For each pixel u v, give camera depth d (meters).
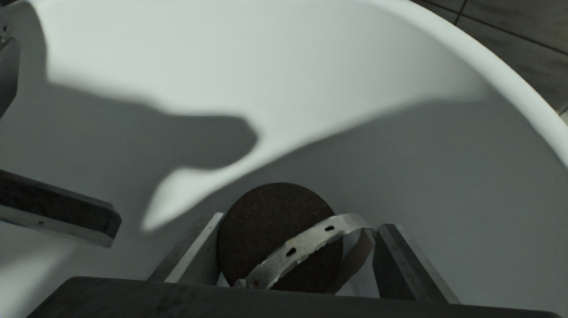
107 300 0.055
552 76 0.342
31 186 0.091
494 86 0.117
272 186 0.119
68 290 0.057
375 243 0.122
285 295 0.058
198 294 0.057
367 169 0.243
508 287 0.131
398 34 0.144
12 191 0.088
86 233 0.093
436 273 0.087
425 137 0.167
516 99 0.112
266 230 0.114
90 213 0.095
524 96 0.110
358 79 0.183
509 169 0.123
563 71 0.332
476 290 0.154
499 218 0.133
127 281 0.060
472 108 0.131
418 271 0.087
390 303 0.057
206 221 0.114
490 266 0.143
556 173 0.103
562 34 0.308
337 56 0.180
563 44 0.314
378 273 0.115
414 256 0.096
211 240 0.106
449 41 0.127
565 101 0.353
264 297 0.057
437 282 0.082
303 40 0.184
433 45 0.133
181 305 0.055
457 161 0.152
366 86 0.183
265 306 0.055
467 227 0.158
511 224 0.127
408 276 0.087
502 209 0.131
